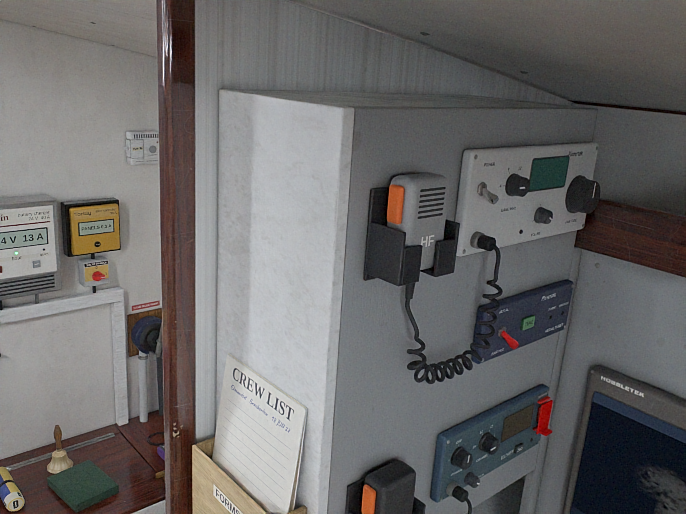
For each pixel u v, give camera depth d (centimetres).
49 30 196.2
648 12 49.5
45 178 206.8
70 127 207.7
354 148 54.8
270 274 64.6
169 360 71.8
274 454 66.7
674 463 78.8
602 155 109.3
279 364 65.7
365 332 62.0
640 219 77.9
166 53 62.2
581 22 57.0
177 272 69.0
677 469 78.6
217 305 73.9
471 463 76.0
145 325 237.2
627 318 83.0
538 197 73.3
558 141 75.6
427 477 76.1
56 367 225.8
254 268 66.7
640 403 81.0
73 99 206.0
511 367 82.3
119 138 219.1
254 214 65.2
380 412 66.8
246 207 66.2
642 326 81.6
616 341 84.6
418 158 60.4
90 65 206.7
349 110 53.4
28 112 198.4
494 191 67.4
